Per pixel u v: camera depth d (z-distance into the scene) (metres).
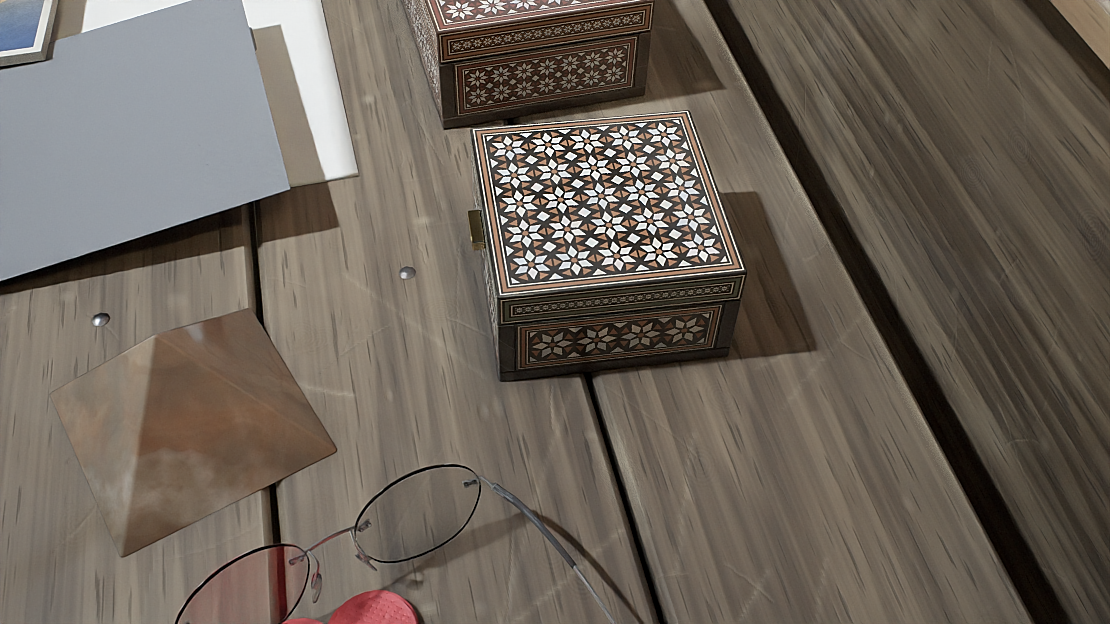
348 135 0.562
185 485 0.417
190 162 0.517
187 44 0.572
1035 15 0.462
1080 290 0.462
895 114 0.593
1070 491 0.491
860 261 0.663
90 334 0.478
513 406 0.458
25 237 0.500
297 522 0.422
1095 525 0.477
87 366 0.467
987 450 0.555
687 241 0.444
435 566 0.411
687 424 0.454
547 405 0.459
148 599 0.400
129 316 0.484
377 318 0.487
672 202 0.459
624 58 0.564
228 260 0.507
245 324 0.470
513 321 0.435
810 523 0.426
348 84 0.589
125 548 0.410
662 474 0.438
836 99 0.660
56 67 0.573
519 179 0.465
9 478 0.431
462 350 0.476
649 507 0.429
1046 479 0.508
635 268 0.434
